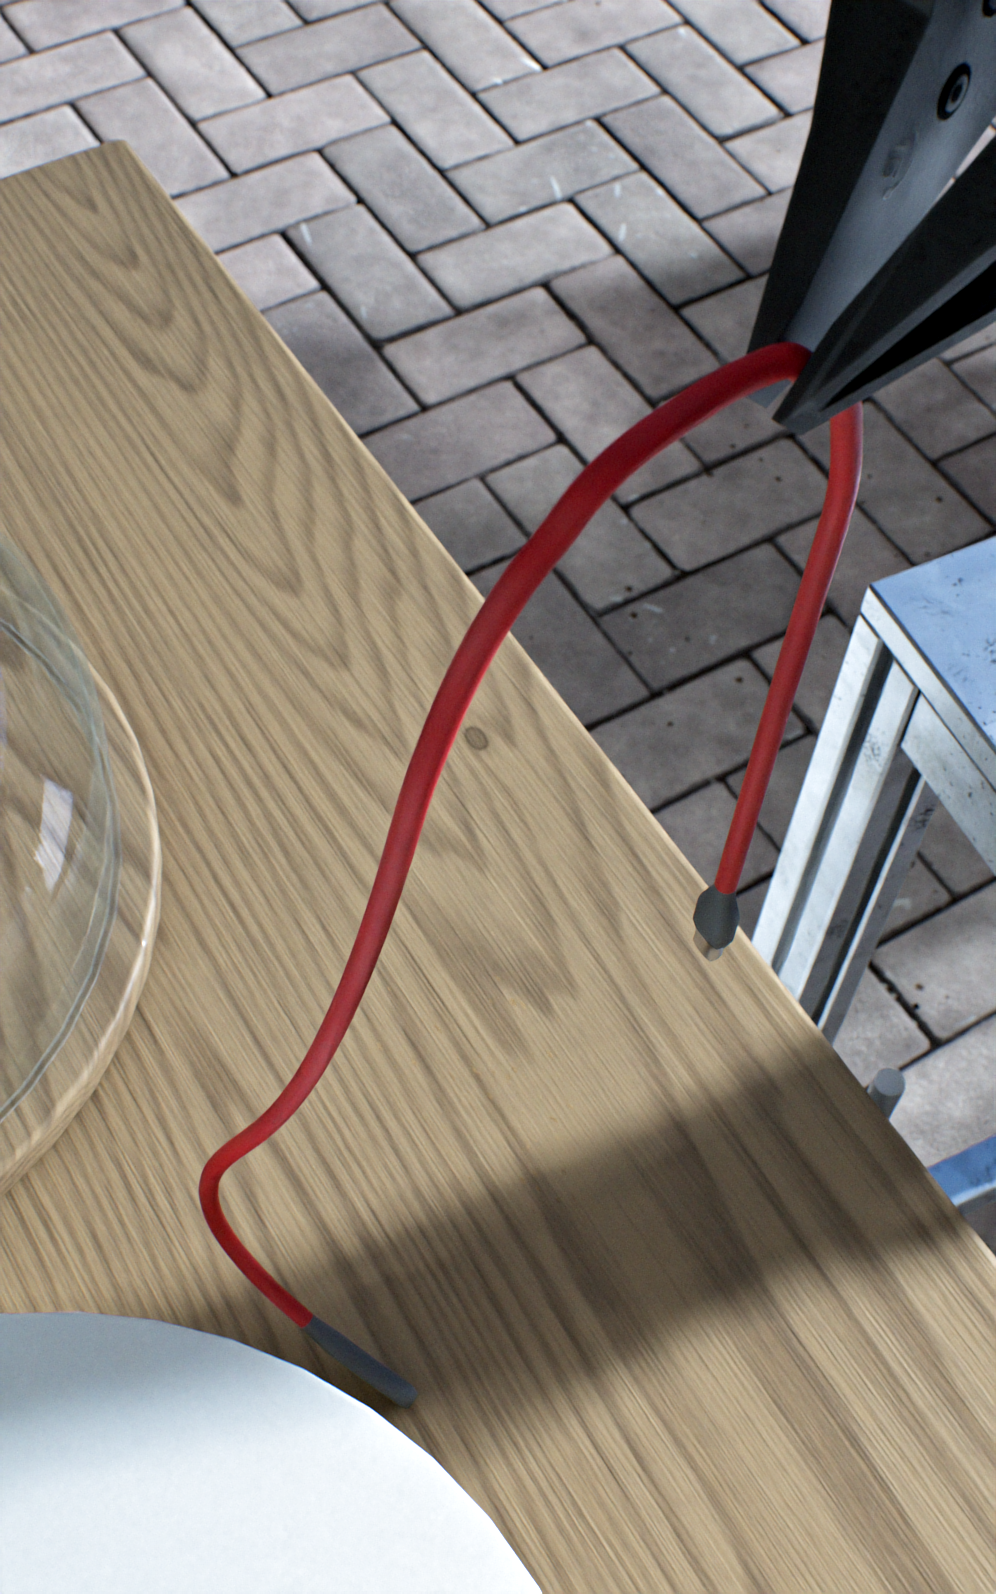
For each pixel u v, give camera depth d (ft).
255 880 2.167
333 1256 1.931
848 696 2.566
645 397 6.851
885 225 0.938
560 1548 1.786
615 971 2.126
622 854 2.210
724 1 8.172
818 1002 3.184
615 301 7.100
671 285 7.165
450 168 7.482
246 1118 2.008
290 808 2.222
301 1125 2.007
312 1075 1.357
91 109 7.567
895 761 2.540
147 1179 1.966
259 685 2.316
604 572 6.382
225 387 2.584
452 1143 2.005
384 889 1.103
